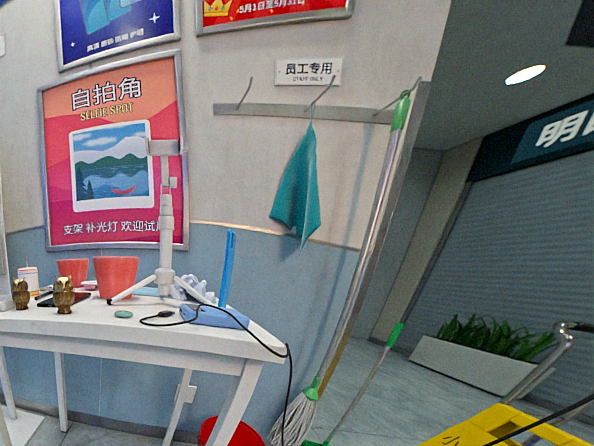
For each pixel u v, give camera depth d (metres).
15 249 0.844
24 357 1.096
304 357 0.544
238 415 0.277
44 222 0.746
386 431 0.578
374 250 0.283
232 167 0.406
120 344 0.316
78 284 0.671
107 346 0.326
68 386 1.068
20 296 0.383
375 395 0.861
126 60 0.321
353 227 0.295
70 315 0.336
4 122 0.567
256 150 0.344
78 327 0.304
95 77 0.386
